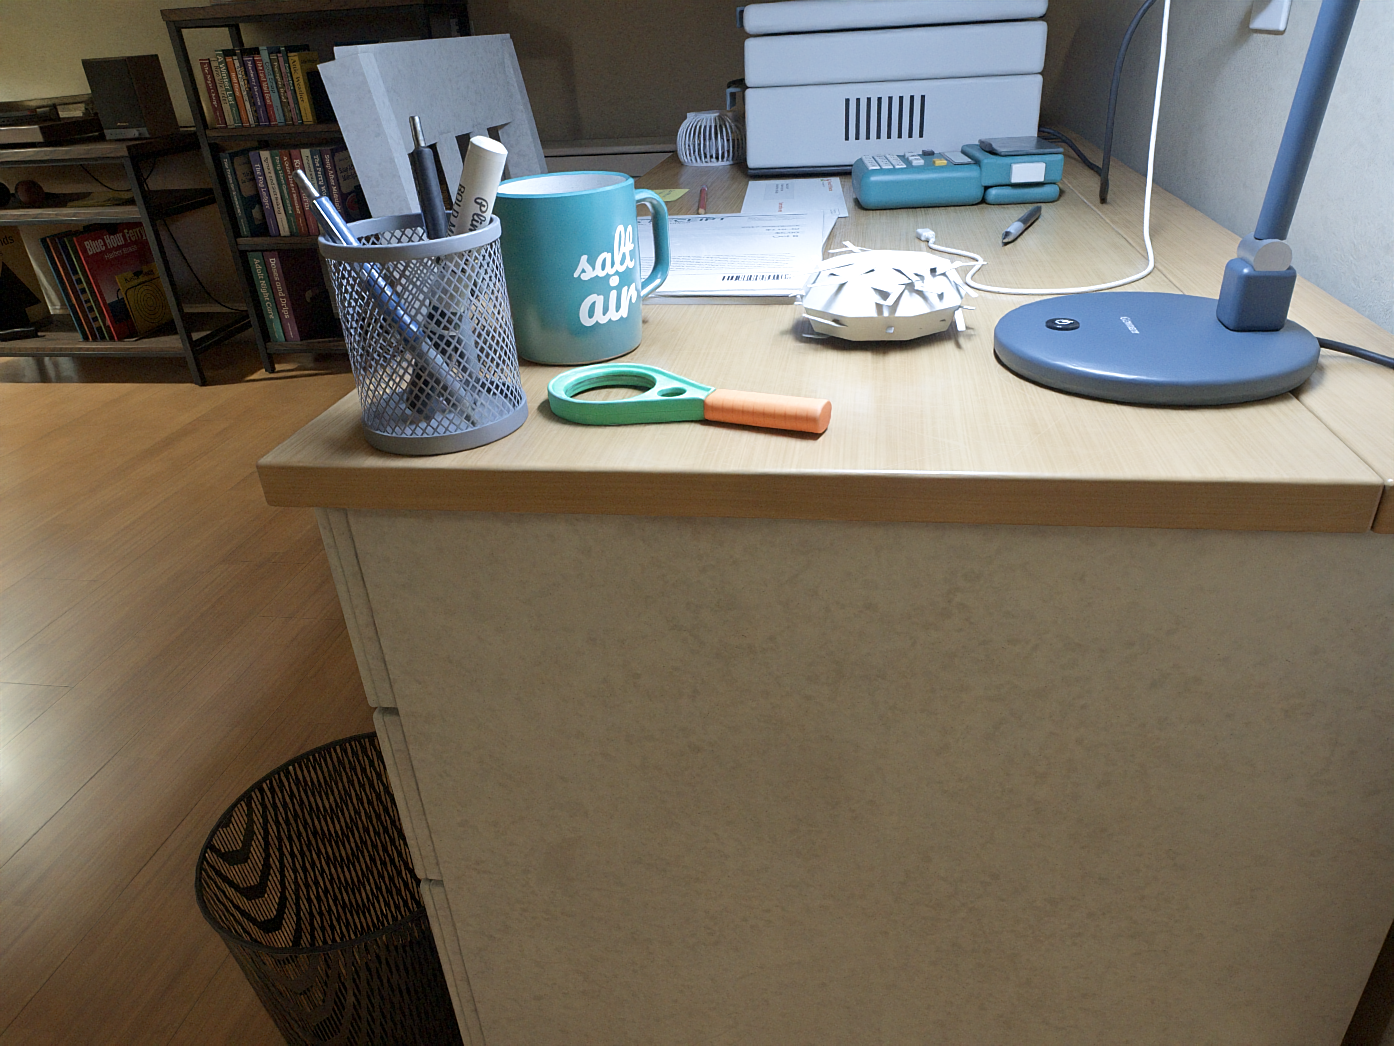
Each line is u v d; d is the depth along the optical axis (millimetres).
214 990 1059
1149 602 430
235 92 2637
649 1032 642
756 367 537
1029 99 1051
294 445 472
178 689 1560
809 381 512
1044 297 629
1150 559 420
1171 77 989
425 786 562
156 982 1072
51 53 2972
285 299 2907
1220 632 432
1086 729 469
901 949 565
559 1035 660
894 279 536
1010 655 455
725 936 584
